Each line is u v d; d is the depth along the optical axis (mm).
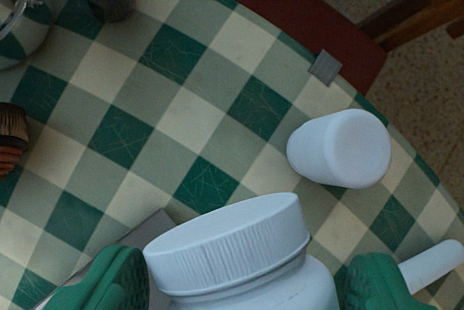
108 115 265
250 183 278
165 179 285
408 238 278
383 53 406
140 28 229
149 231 287
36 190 297
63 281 333
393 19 433
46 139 277
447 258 248
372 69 425
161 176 284
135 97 256
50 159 284
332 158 182
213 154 271
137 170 283
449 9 232
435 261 253
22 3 175
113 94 257
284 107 247
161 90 252
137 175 285
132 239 291
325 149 183
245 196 284
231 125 259
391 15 426
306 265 84
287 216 74
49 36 236
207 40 229
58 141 277
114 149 277
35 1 179
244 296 80
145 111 261
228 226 78
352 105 236
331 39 415
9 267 332
